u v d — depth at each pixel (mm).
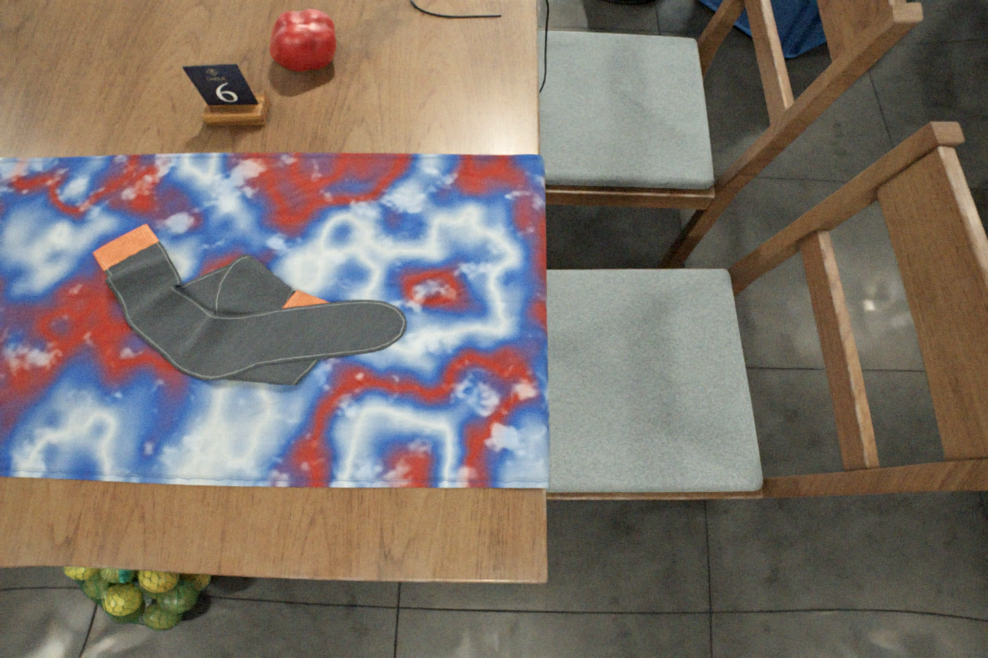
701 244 1492
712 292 943
